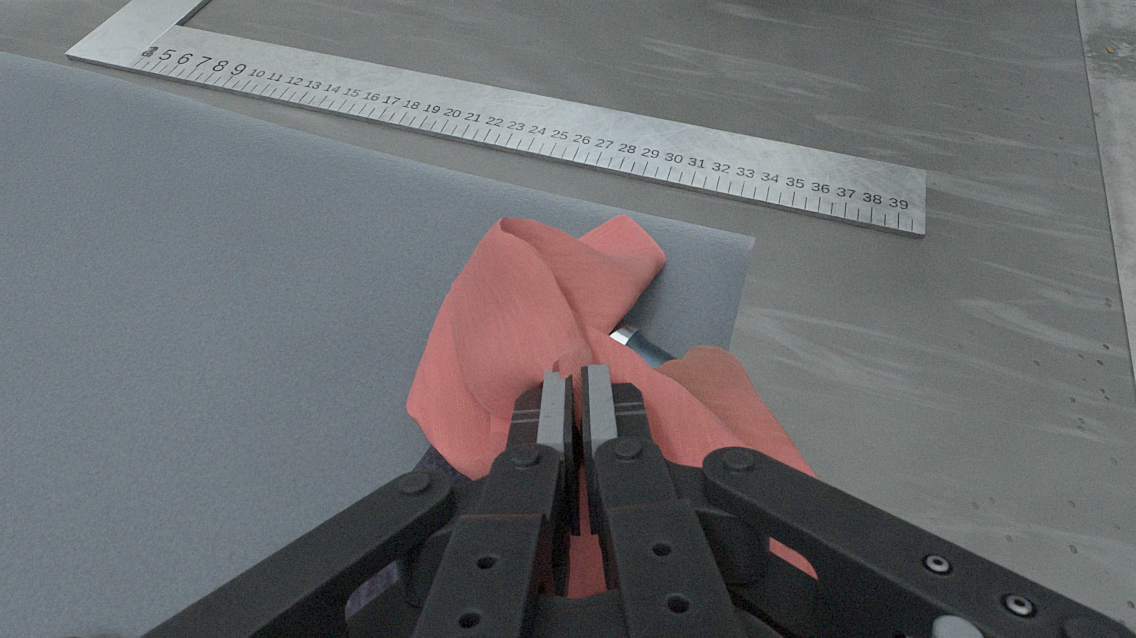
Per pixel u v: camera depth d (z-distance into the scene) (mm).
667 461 113
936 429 190
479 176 251
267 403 193
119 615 160
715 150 254
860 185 243
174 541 170
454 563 77
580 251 181
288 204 239
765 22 310
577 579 131
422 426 163
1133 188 1474
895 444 187
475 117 267
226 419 190
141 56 293
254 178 247
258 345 204
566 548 111
